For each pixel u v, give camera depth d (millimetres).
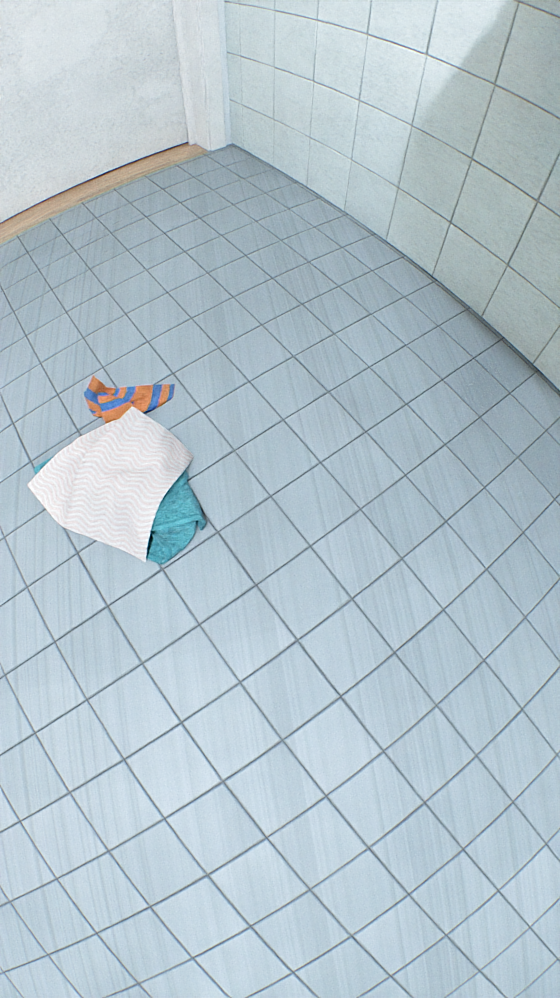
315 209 1052
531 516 718
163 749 582
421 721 595
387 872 506
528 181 606
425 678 620
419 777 562
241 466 756
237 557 696
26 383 833
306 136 961
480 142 628
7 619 652
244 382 824
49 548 700
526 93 496
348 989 427
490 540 703
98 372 839
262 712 606
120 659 633
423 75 612
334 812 546
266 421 791
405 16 540
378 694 613
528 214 650
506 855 503
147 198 1086
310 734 592
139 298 918
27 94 814
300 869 512
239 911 486
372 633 648
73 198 1100
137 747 582
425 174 775
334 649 640
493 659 627
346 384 823
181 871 510
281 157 1088
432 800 547
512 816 528
